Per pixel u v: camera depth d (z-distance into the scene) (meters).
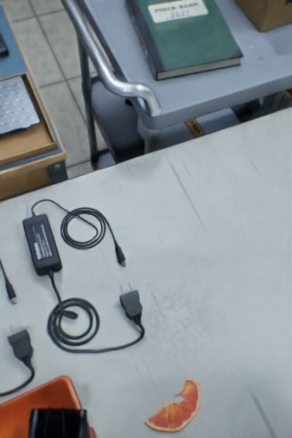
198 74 0.894
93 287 0.732
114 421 0.643
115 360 0.681
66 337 0.692
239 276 0.748
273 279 0.747
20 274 0.739
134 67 0.897
